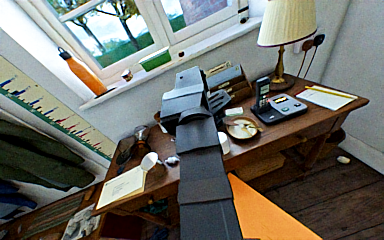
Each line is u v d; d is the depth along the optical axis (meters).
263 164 0.819
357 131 0.830
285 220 0.356
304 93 0.531
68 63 0.558
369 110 0.730
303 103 0.503
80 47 0.660
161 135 0.695
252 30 0.607
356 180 0.805
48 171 0.732
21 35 0.481
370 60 0.645
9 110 0.589
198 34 0.726
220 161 0.098
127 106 0.706
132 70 0.766
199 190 0.089
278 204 0.858
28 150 0.631
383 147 0.740
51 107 0.621
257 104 0.510
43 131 0.688
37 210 1.080
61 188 0.879
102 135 0.786
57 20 0.583
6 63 0.486
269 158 0.832
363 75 0.692
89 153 0.854
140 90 0.667
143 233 1.030
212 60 0.653
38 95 0.577
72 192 1.054
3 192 0.792
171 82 0.677
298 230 0.334
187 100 0.149
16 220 1.084
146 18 0.647
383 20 0.558
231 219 0.074
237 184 0.469
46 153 0.689
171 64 0.592
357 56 0.683
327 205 0.772
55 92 0.585
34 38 0.525
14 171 0.703
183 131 0.128
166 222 0.846
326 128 0.509
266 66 0.743
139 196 0.470
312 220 0.750
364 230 0.660
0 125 0.529
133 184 0.512
